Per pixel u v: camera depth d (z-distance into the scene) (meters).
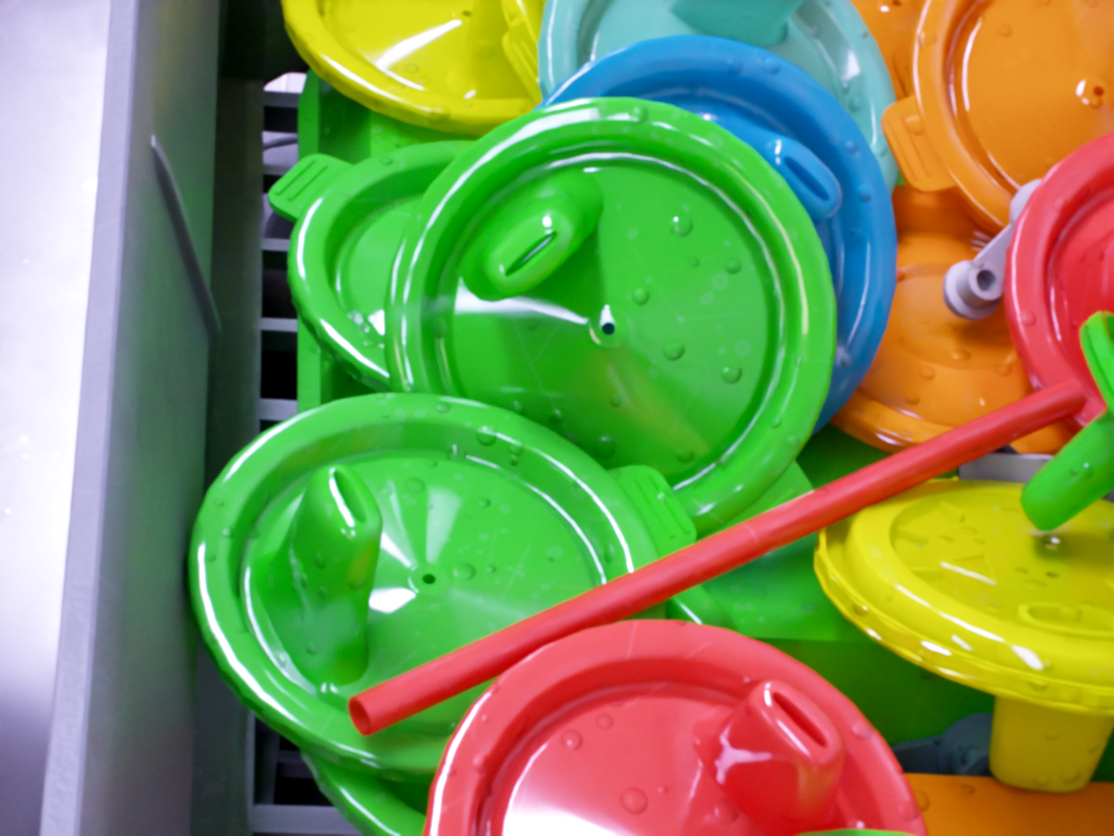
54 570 0.718
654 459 0.458
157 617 0.399
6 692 0.687
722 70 0.472
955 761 0.457
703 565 0.431
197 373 0.461
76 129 0.854
